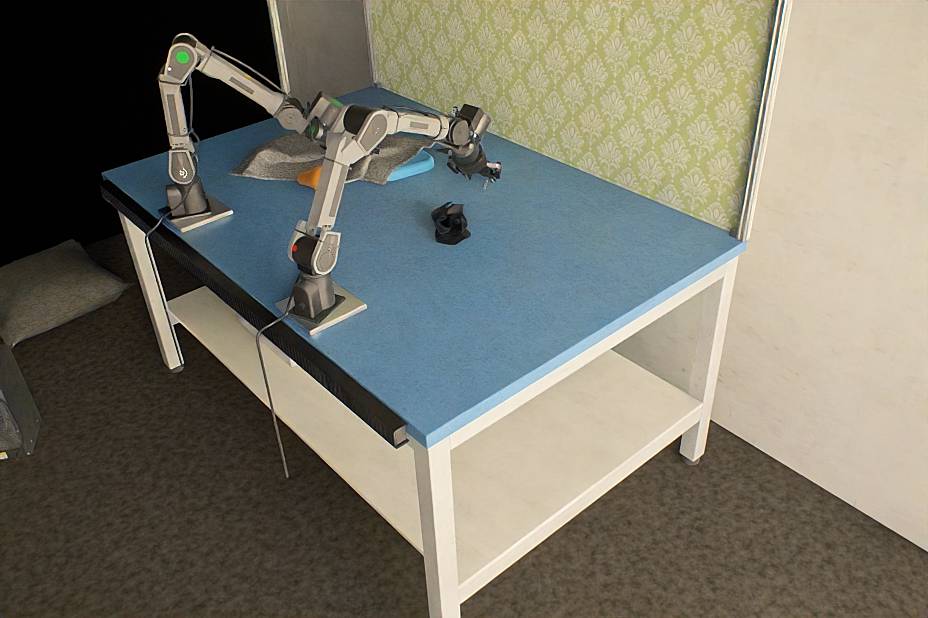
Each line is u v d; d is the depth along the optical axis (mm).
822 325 2051
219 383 2717
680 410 2179
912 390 1930
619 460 2041
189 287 3195
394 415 1504
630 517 2200
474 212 2108
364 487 2000
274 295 1833
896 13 1634
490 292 1811
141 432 2540
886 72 1693
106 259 3390
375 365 1619
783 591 1999
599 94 2123
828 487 2238
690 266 1866
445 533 1641
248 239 2039
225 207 2156
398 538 2172
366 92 2827
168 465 2420
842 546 2099
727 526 2164
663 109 1988
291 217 2123
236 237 2049
